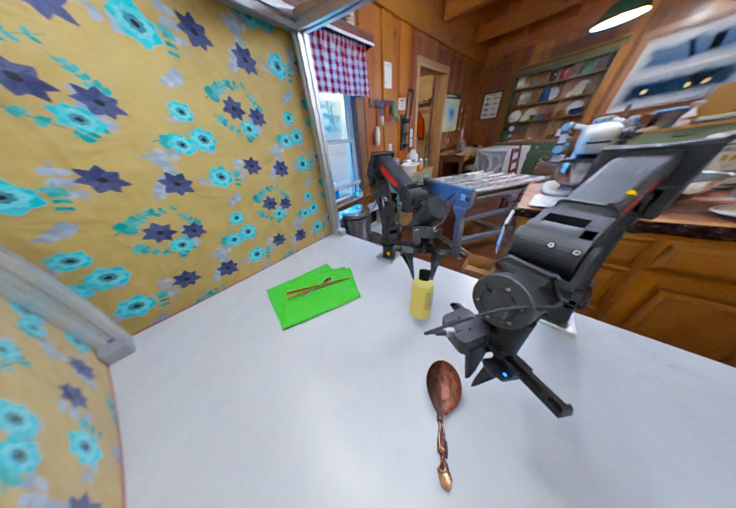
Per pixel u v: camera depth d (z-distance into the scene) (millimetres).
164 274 647
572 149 4429
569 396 449
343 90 1908
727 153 1118
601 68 3792
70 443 362
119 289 596
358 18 1853
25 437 322
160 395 497
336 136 5679
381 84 2388
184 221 645
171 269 654
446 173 4823
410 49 2637
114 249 570
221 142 664
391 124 2692
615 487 365
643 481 373
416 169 2754
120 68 521
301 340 574
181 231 646
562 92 4213
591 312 1210
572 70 4070
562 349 528
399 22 2374
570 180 1216
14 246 494
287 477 370
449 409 419
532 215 1159
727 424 440
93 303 576
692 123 3480
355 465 372
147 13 537
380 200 786
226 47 634
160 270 638
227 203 714
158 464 409
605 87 3970
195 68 597
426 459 373
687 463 395
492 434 398
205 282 729
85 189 522
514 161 3187
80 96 497
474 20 3750
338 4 616
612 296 1140
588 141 1127
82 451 370
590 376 481
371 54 2149
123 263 586
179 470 398
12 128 466
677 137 3516
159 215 605
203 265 710
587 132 1143
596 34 3854
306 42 760
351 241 1058
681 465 392
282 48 740
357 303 680
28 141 476
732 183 1149
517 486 355
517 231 282
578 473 370
